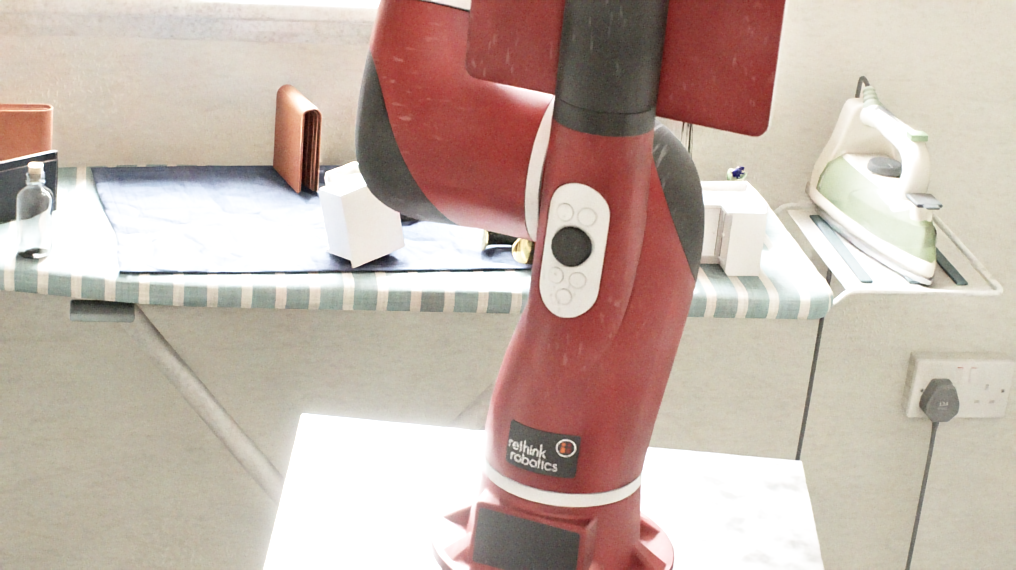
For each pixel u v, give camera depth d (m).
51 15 2.544
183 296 2.287
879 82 2.771
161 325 2.746
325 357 2.800
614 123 1.684
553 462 1.768
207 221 2.437
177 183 2.540
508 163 1.785
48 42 2.576
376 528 1.883
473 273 2.376
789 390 2.930
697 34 1.688
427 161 1.811
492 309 2.353
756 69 1.682
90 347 2.742
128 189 2.507
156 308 2.735
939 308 2.918
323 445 2.017
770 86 1.685
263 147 2.674
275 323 2.770
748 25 1.671
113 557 2.867
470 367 2.839
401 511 1.915
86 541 2.851
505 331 2.826
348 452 2.009
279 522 1.875
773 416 2.942
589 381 1.750
